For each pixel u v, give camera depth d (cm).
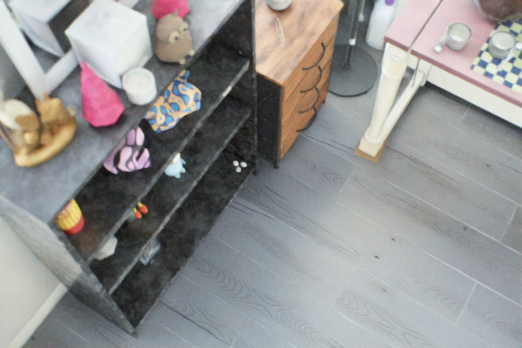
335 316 233.9
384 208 253.6
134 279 231.6
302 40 214.7
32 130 133.8
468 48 194.5
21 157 139.9
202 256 243.8
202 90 187.1
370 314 234.4
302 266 242.4
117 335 229.9
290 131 248.3
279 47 209.5
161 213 198.3
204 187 248.6
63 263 171.7
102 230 167.0
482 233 249.3
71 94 149.5
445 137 268.6
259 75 211.3
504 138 268.7
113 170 172.6
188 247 237.4
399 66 209.9
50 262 187.7
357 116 272.8
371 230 249.3
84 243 165.4
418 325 232.7
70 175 140.0
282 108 224.0
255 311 234.4
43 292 223.2
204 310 234.4
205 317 233.2
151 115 179.8
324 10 220.7
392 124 261.9
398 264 243.2
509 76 189.9
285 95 217.3
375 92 278.5
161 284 230.9
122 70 146.3
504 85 188.4
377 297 237.3
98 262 190.9
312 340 229.9
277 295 237.2
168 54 150.5
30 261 204.8
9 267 195.6
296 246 246.0
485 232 249.4
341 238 247.7
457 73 191.6
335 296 237.3
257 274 240.8
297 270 241.7
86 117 143.1
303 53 212.3
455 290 238.8
